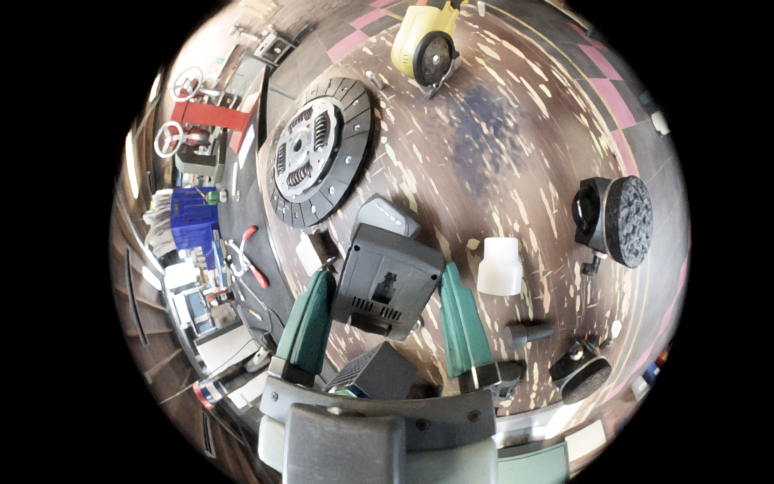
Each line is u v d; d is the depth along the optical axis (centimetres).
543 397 13.8
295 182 22.2
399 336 11.0
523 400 15.5
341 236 22.8
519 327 14.2
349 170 19.0
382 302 10.4
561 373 10.7
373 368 17.8
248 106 35.7
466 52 11.6
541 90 9.5
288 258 29.1
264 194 30.6
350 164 18.8
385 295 10.7
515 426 14.4
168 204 28.5
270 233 32.8
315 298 9.2
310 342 7.7
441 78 13.2
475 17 7.7
